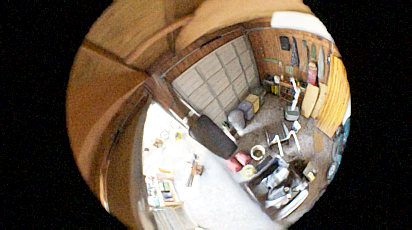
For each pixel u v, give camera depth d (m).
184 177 2.348
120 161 0.430
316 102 1.082
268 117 2.293
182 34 0.773
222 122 2.855
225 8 0.251
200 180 2.079
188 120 0.335
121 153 0.516
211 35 1.561
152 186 1.501
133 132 0.590
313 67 0.753
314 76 0.842
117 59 0.486
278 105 2.296
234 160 1.887
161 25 0.652
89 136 0.058
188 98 1.911
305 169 0.653
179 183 2.242
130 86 0.469
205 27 0.486
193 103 2.060
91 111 0.092
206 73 1.899
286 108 1.815
